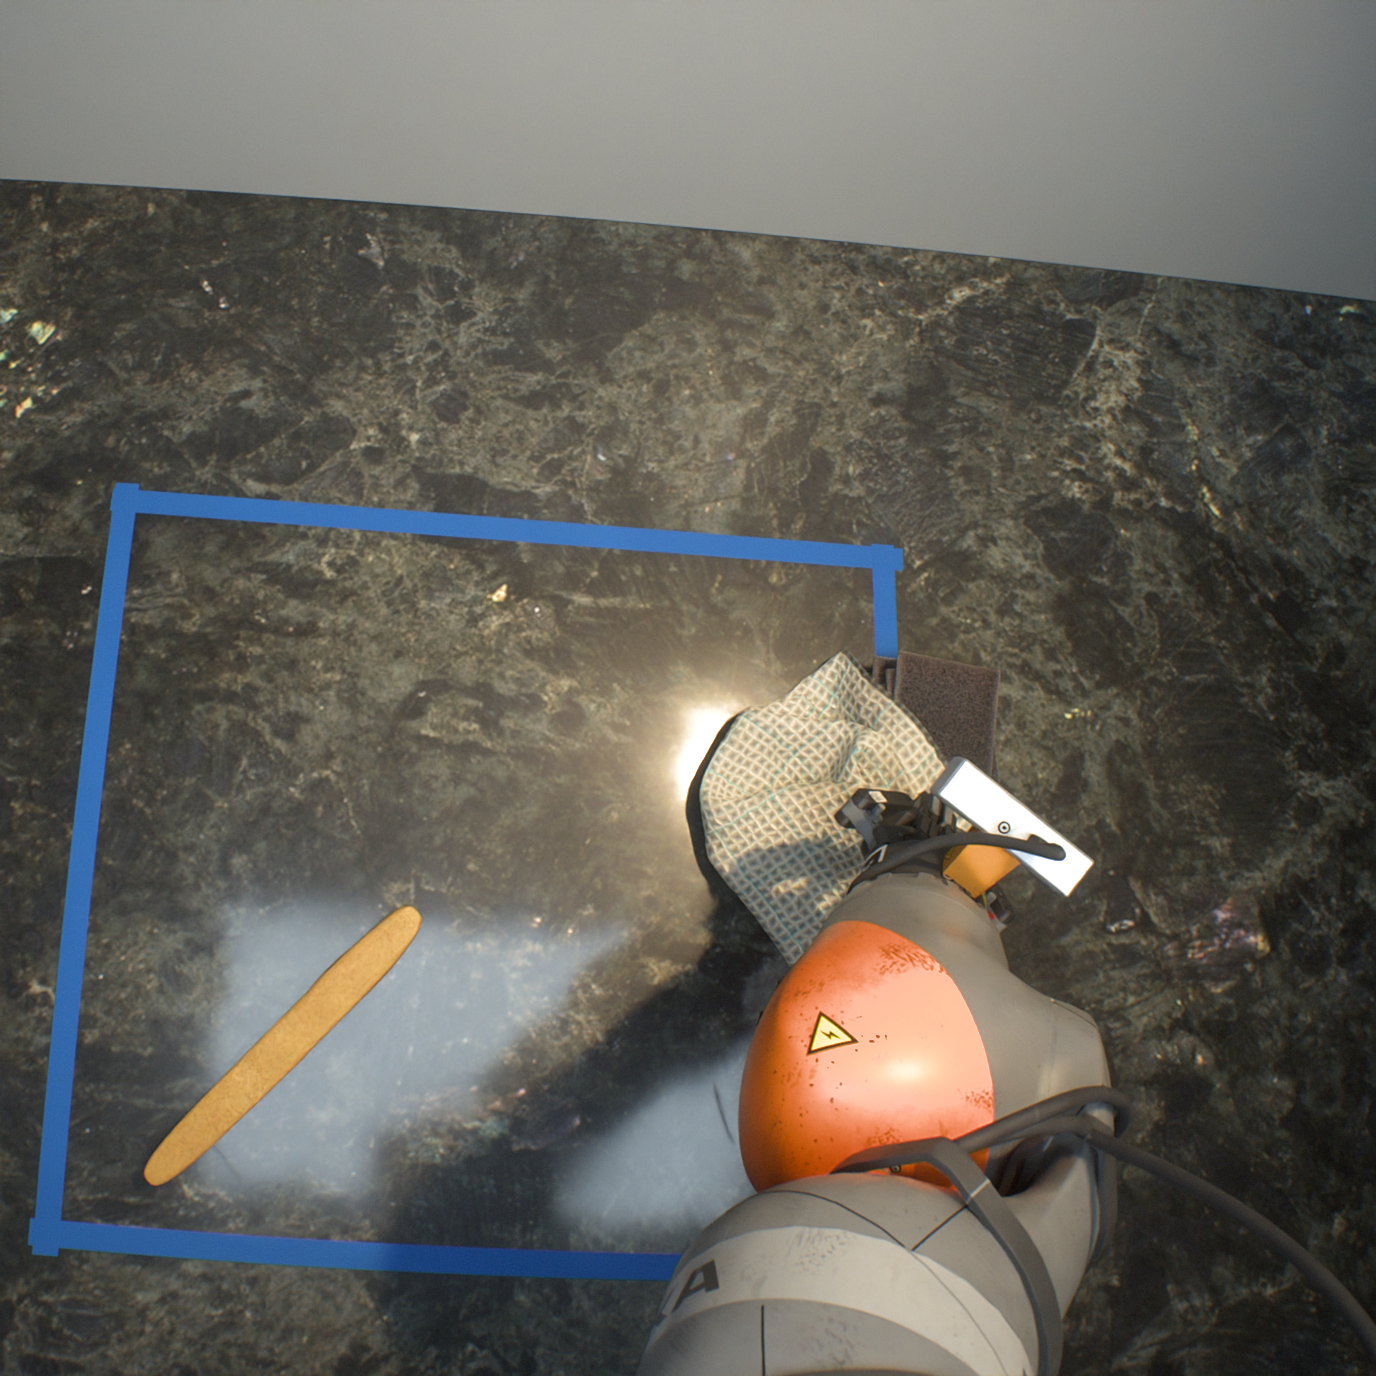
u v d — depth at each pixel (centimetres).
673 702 100.4
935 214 107.6
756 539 104.6
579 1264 88.7
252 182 108.5
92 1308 85.6
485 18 87.5
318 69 93.6
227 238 108.9
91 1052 90.4
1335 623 106.1
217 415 104.4
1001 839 67.2
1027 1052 55.2
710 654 101.7
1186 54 85.8
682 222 111.4
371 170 106.1
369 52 91.5
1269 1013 96.7
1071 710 102.4
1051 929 97.5
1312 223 104.2
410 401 105.9
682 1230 89.8
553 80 93.7
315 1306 86.7
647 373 108.0
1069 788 100.6
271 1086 88.5
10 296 106.1
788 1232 43.1
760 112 95.9
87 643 98.6
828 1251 41.8
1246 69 86.6
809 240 112.6
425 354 107.1
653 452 106.1
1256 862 100.0
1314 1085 95.3
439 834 96.5
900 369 109.7
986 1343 39.8
